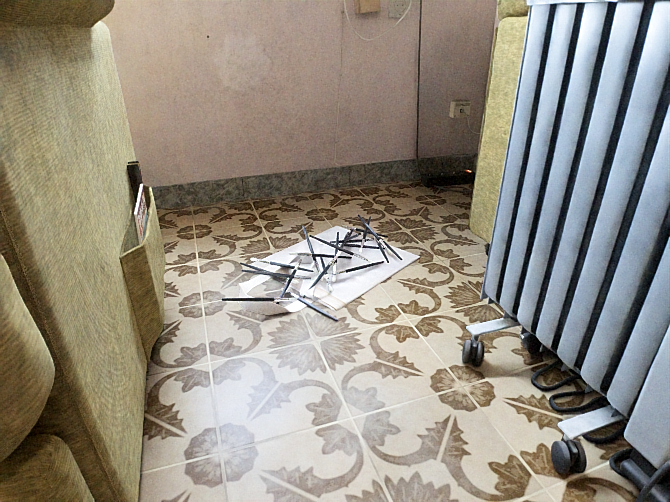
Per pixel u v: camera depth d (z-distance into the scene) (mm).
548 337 624
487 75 1622
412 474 573
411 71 1520
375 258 1112
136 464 490
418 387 716
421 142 1660
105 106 646
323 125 1506
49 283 319
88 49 576
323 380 733
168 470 578
